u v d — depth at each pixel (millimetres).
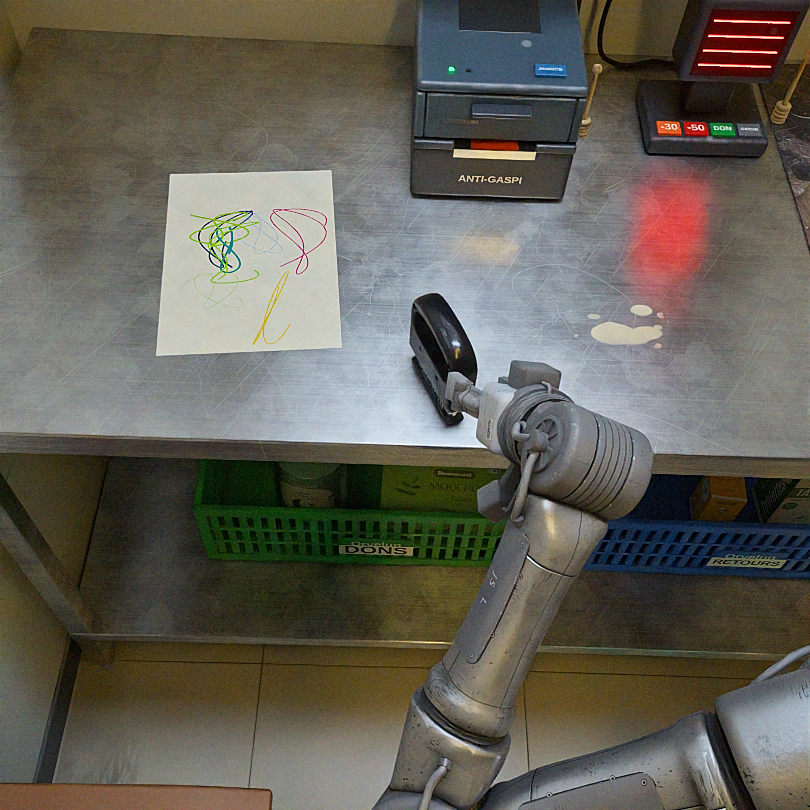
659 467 1013
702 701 1745
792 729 579
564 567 635
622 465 623
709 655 1604
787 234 1182
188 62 1332
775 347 1077
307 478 1552
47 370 1021
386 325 1075
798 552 1585
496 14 1128
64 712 1670
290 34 1366
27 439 986
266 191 1191
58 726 1642
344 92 1309
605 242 1163
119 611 1594
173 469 1754
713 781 595
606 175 1232
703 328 1090
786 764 571
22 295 1079
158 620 1587
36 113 1257
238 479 1736
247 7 1331
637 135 1280
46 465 1552
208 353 1042
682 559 1617
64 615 1501
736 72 1168
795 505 1643
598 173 1234
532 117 1088
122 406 998
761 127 1251
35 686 1544
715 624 1621
